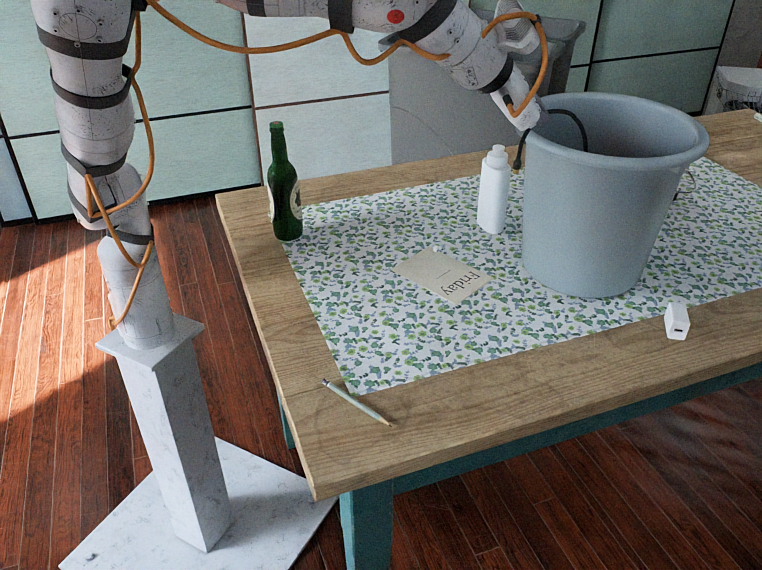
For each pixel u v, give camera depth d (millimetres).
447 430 826
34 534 1528
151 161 834
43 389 1928
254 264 1141
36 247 2586
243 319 2204
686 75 3551
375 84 2865
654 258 1155
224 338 2122
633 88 3470
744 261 1145
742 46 3608
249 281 1098
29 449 1741
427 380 901
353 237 1214
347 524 949
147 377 1157
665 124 1030
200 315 2223
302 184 1397
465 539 1520
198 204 2880
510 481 1655
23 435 1780
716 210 1300
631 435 1780
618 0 3134
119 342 1148
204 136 2754
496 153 1150
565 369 919
